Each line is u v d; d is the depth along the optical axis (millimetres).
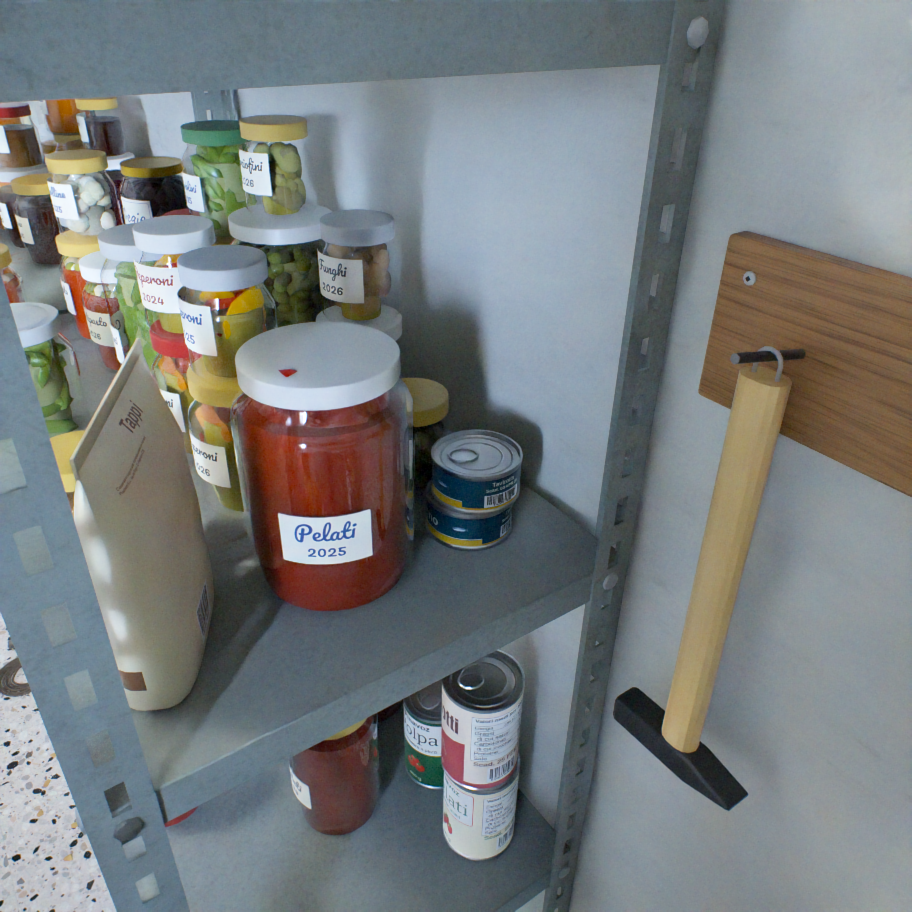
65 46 245
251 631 510
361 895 742
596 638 607
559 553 584
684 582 561
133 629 417
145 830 414
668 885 690
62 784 1867
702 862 640
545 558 579
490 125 590
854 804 492
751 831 579
